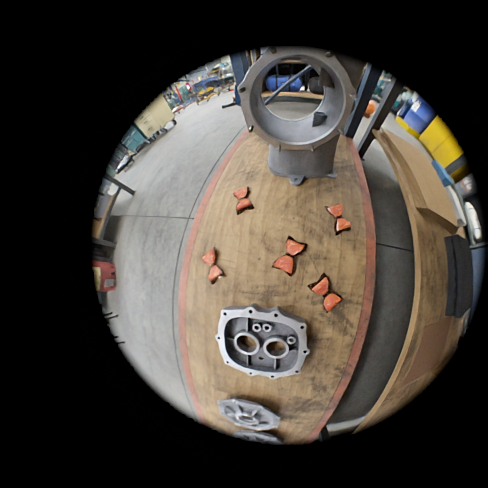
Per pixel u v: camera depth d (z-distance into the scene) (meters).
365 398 0.229
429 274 0.178
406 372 0.113
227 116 0.739
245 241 0.276
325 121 0.183
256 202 0.299
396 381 0.109
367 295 0.248
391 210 0.462
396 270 0.394
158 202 0.478
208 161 0.535
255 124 0.153
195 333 0.216
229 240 0.276
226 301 0.243
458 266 0.134
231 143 0.572
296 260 0.267
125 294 0.322
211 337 0.217
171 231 0.430
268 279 0.257
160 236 0.424
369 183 0.495
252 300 0.245
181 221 0.441
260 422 0.107
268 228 0.283
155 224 0.441
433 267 0.181
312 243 0.275
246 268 0.261
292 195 0.305
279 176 0.321
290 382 0.190
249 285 0.253
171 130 0.886
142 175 0.599
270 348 0.216
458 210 0.189
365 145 0.448
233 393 0.168
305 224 0.286
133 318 0.290
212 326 0.225
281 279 0.257
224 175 0.326
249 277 0.257
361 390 0.252
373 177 0.508
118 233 0.434
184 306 0.234
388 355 0.298
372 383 0.259
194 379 0.167
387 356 0.297
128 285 0.342
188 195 0.476
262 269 0.261
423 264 0.184
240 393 0.170
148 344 0.264
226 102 0.983
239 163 0.338
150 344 0.268
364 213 0.299
